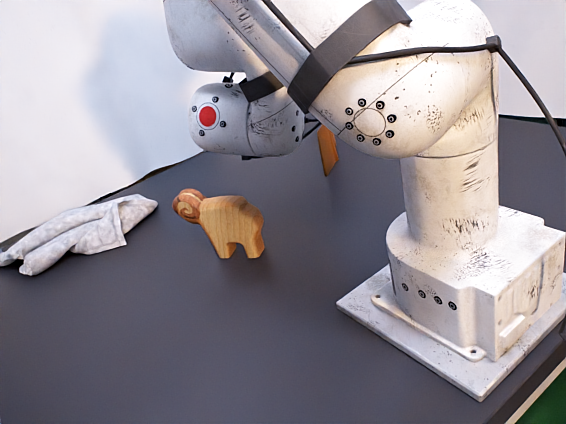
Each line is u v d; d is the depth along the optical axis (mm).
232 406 449
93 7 854
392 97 273
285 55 288
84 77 867
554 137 743
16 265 787
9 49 787
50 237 769
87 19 851
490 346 408
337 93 283
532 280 408
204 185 887
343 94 281
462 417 388
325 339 494
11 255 739
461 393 407
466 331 415
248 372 480
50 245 740
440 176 387
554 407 883
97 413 479
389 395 421
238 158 960
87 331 596
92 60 868
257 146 496
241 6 286
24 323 641
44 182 874
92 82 877
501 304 388
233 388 467
